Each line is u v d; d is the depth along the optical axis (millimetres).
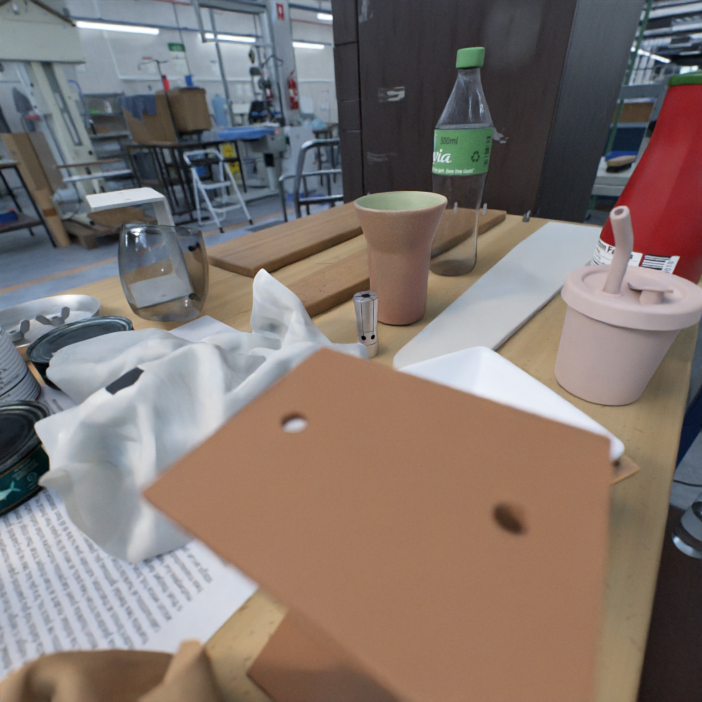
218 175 7783
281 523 80
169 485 90
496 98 752
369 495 85
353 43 895
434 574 70
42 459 239
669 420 267
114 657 127
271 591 69
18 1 3294
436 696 55
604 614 170
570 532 75
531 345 357
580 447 93
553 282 457
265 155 5286
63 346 339
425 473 89
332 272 494
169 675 109
